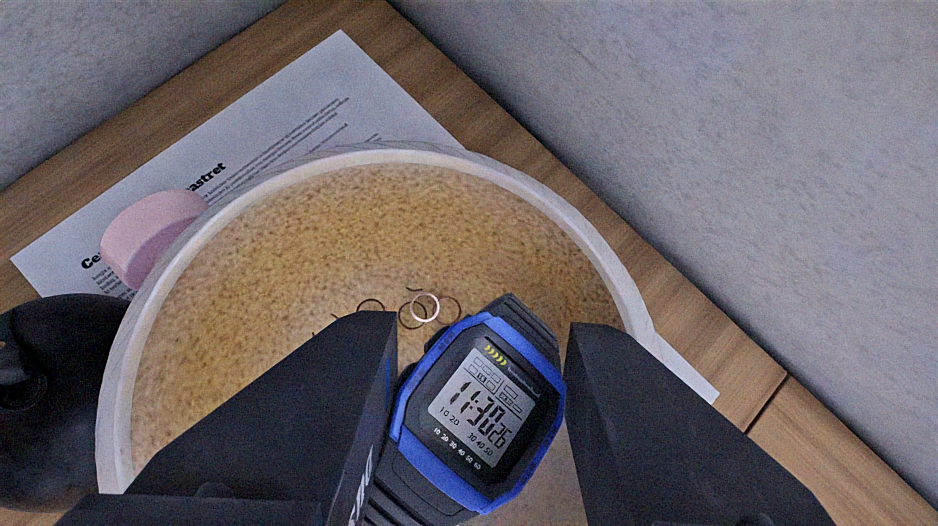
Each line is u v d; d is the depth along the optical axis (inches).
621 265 10.73
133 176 14.64
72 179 14.44
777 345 15.35
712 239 14.20
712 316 15.40
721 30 9.81
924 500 14.57
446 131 16.11
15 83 12.75
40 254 13.78
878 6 7.71
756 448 3.87
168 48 15.28
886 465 14.73
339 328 5.16
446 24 16.37
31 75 12.90
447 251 13.52
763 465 3.70
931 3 7.22
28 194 14.20
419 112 16.19
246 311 12.16
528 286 13.17
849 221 10.64
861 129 9.17
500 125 16.39
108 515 2.72
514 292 13.42
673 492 3.41
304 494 3.24
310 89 16.00
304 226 12.26
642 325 10.17
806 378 15.42
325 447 3.62
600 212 15.94
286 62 16.19
